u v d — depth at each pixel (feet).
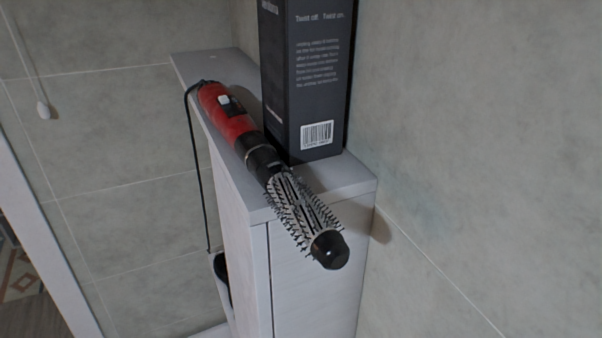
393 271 1.419
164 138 3.128
